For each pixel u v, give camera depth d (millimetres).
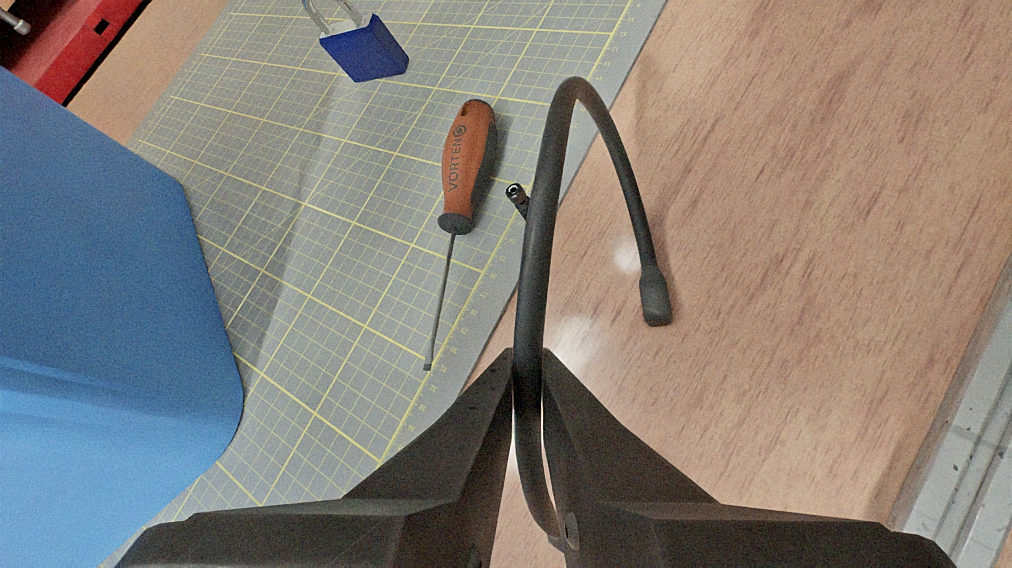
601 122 194
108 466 230
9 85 298
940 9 210
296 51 410
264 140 378
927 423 160
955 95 194
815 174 205
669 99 248
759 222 206
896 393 166
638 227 213
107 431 219
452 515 68
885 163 195
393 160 309
